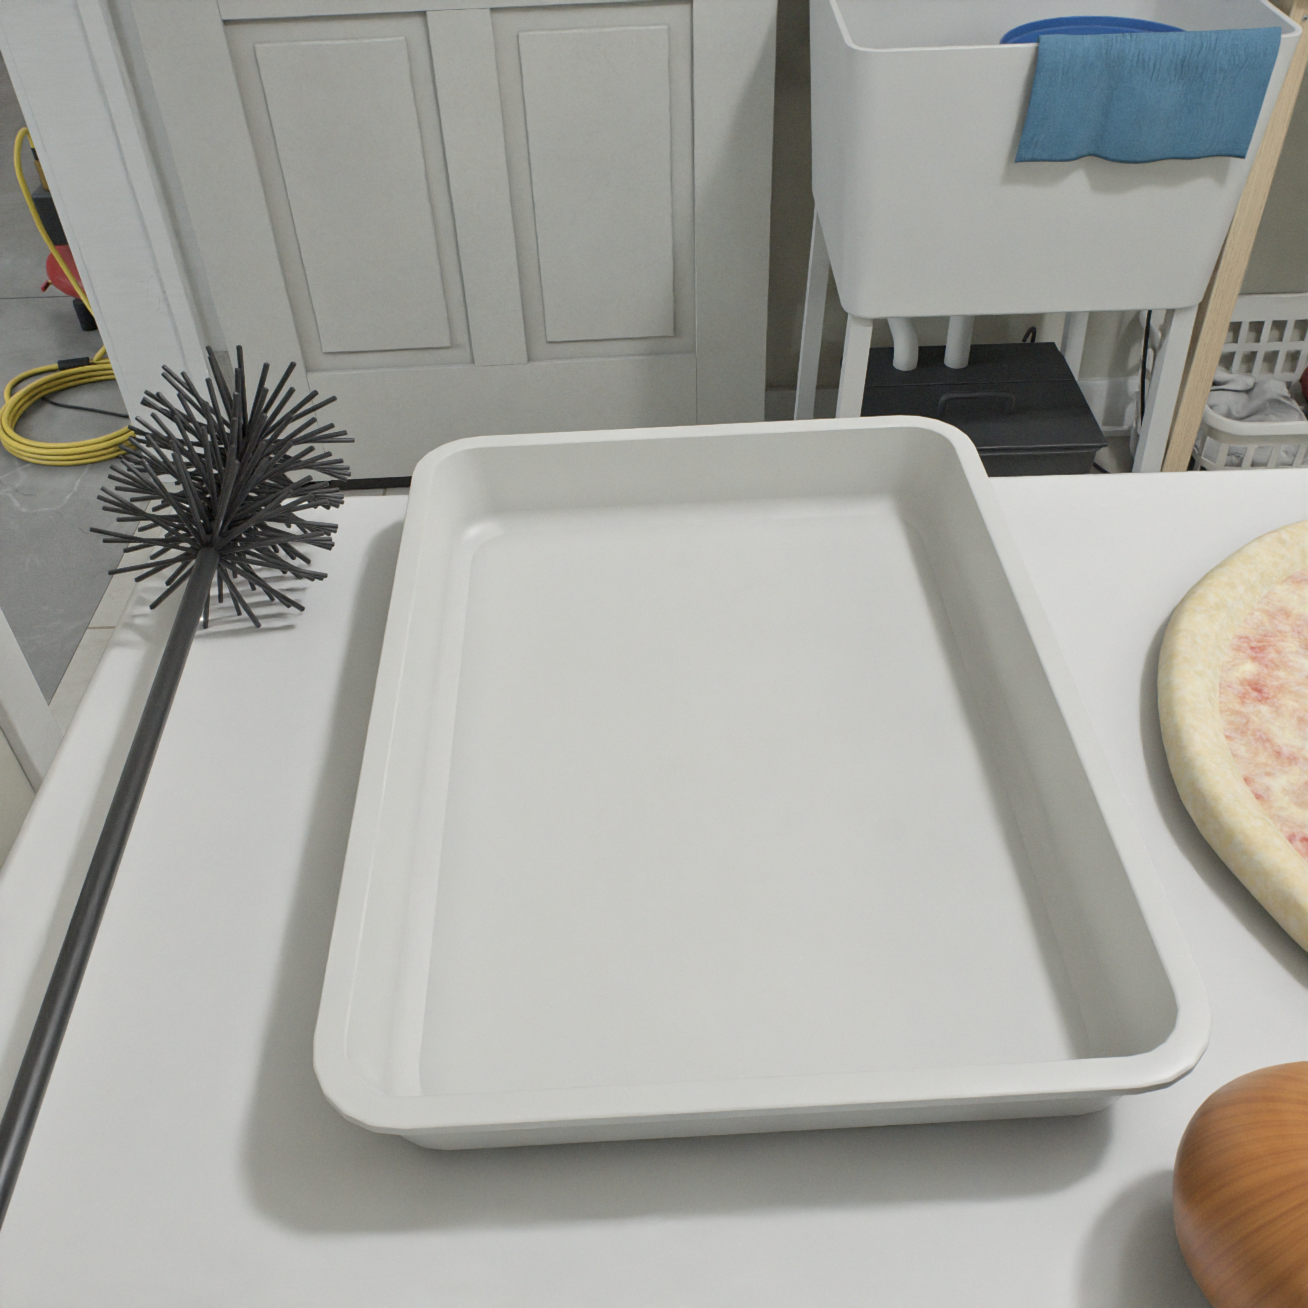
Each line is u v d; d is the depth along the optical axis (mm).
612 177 1962
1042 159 1445
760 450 541
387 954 370
